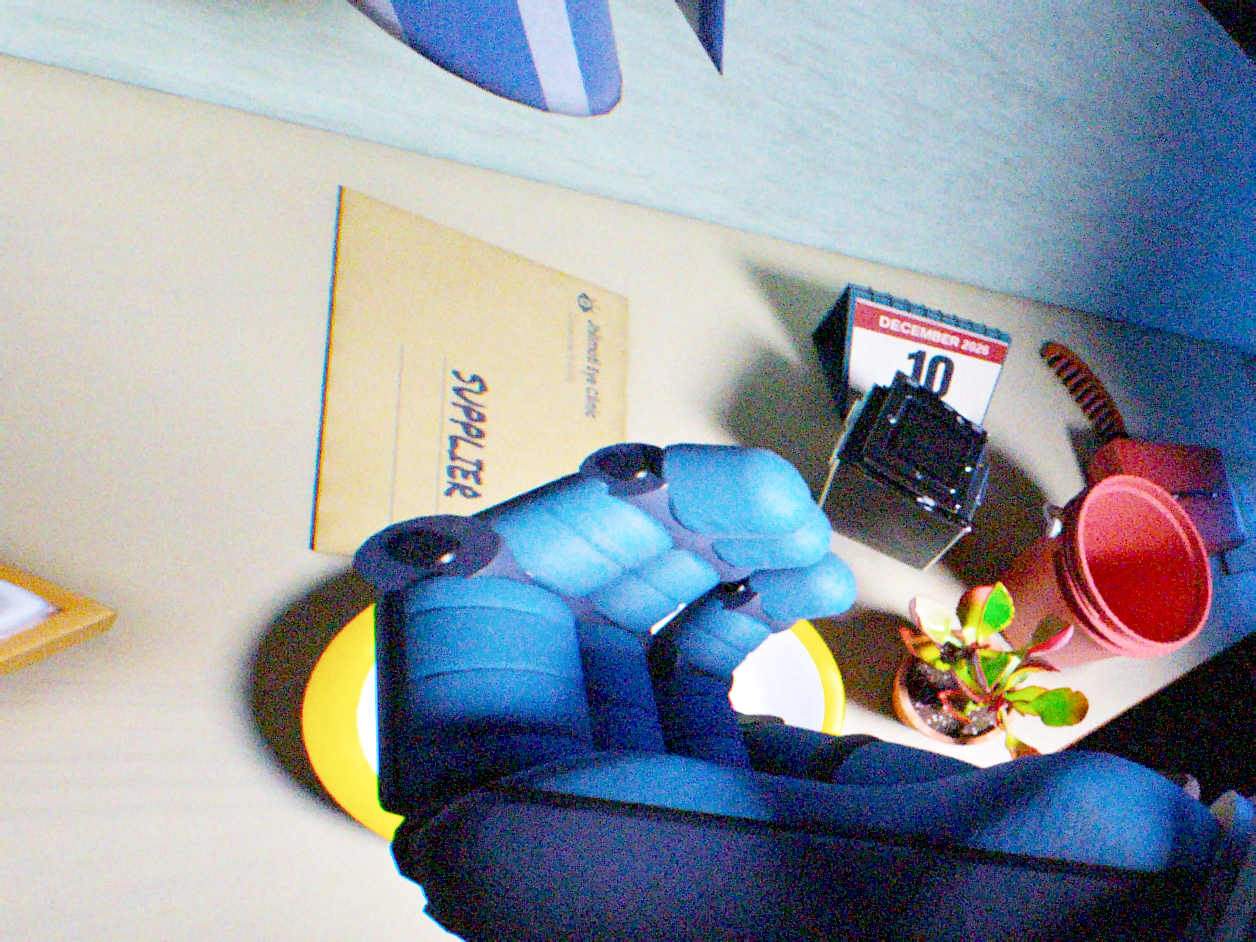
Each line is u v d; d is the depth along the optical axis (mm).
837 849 50
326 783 229
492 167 320
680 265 381
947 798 54
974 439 387
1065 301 664
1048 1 347
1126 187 524
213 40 239
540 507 64
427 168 300
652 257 370
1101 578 606
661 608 83
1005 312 597
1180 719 1805
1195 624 491
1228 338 952
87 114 231
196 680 232
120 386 229
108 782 216
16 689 206
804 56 326
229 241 252
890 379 436
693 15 228
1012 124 418
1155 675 703
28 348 216
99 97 234
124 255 233
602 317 344
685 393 373
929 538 413
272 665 246
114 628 221
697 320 384
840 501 379
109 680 219
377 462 273
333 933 248
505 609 59
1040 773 56
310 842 247
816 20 312
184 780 227
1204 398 890
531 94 188
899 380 351
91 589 219
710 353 387
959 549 515
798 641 369
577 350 333
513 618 59
